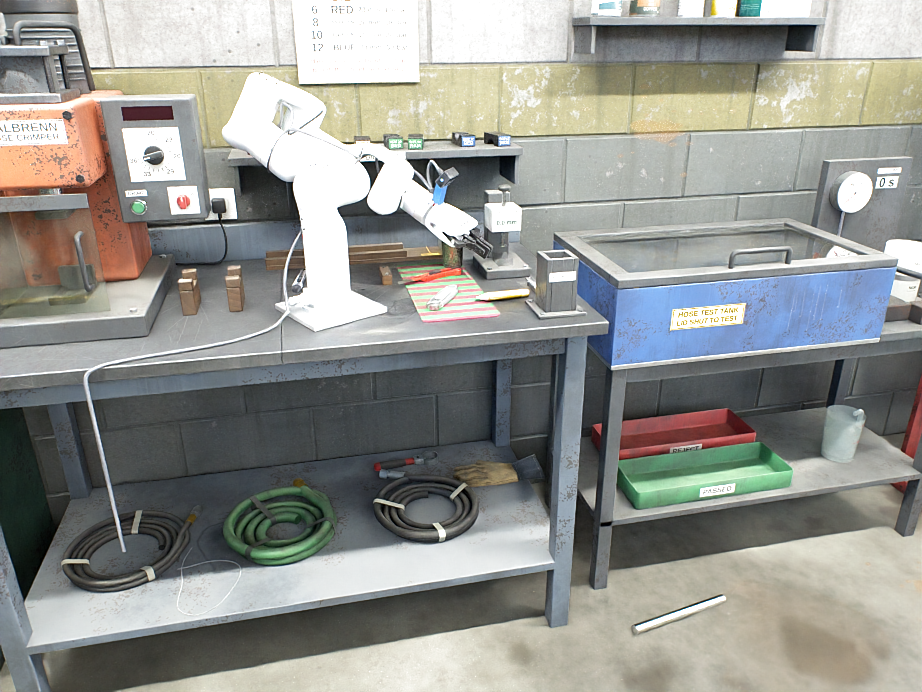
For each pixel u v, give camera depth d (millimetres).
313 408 2283
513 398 2433
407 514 2058
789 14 2016
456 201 2128
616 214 2260
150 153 1532
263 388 2217
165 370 1406
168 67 1831
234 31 1831
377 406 2328
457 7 1927
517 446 2509
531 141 2110
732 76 2173
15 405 1416
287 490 2090
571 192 2199
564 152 2149
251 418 2246
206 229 1970
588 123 2128
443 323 1581
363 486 2186
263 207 2011
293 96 1655
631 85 2117
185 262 1990
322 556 1894
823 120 2295
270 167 1561
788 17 1996
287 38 1865
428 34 1940
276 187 1999
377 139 2010
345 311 1605
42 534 2129
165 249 1965
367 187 1595
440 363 1590
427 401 2362
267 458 2311
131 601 1746
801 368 2661
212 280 1859
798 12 2021
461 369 2345
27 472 2062
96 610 1719
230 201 1972
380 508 2027
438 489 2136
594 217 2247
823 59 2220
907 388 2822
